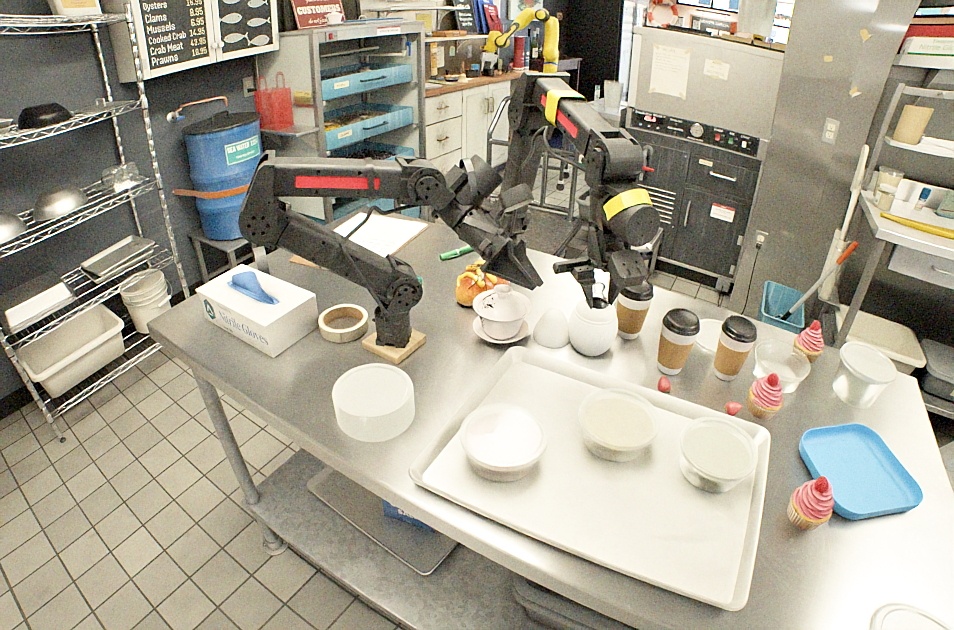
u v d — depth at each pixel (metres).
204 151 2.139
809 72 1.841
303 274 1.132
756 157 2.327
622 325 0.916
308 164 0.675
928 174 1.758
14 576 1.252
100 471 1.646
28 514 1.441
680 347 0.799
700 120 2.410
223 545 1.456
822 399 0.779
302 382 0.826
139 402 1.990
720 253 2.702
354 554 1.217
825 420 0.735
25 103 1.571
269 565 1.415
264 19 2.123
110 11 1.658
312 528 1.276
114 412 1.925
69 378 1.776
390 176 0.719
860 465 0.644
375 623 1.282
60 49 1.608
